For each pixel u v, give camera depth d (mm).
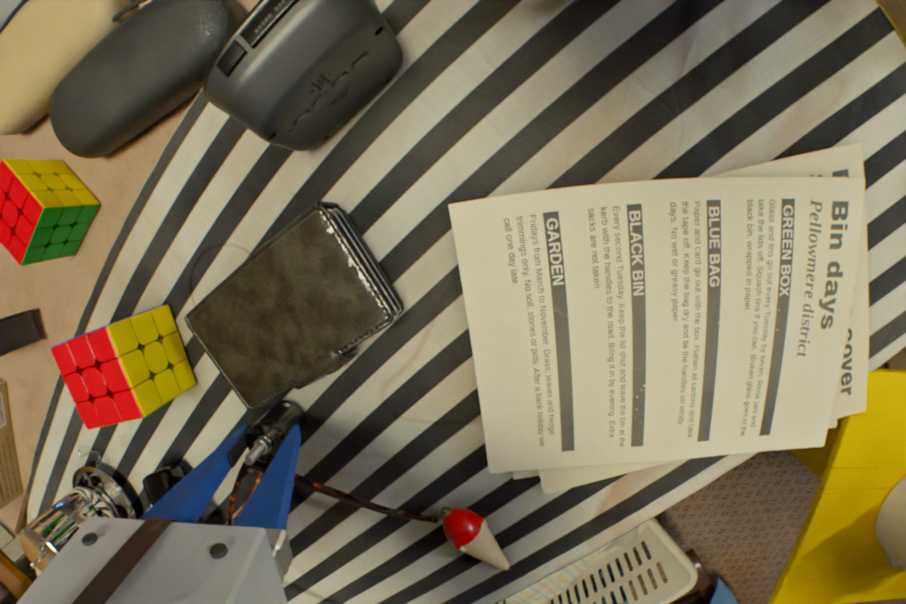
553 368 222
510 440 248
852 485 388
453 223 192
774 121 146
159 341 243
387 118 180
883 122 130
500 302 209
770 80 137
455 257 212
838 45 120
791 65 131
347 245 190
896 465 363
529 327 213
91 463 335
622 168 175
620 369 215
